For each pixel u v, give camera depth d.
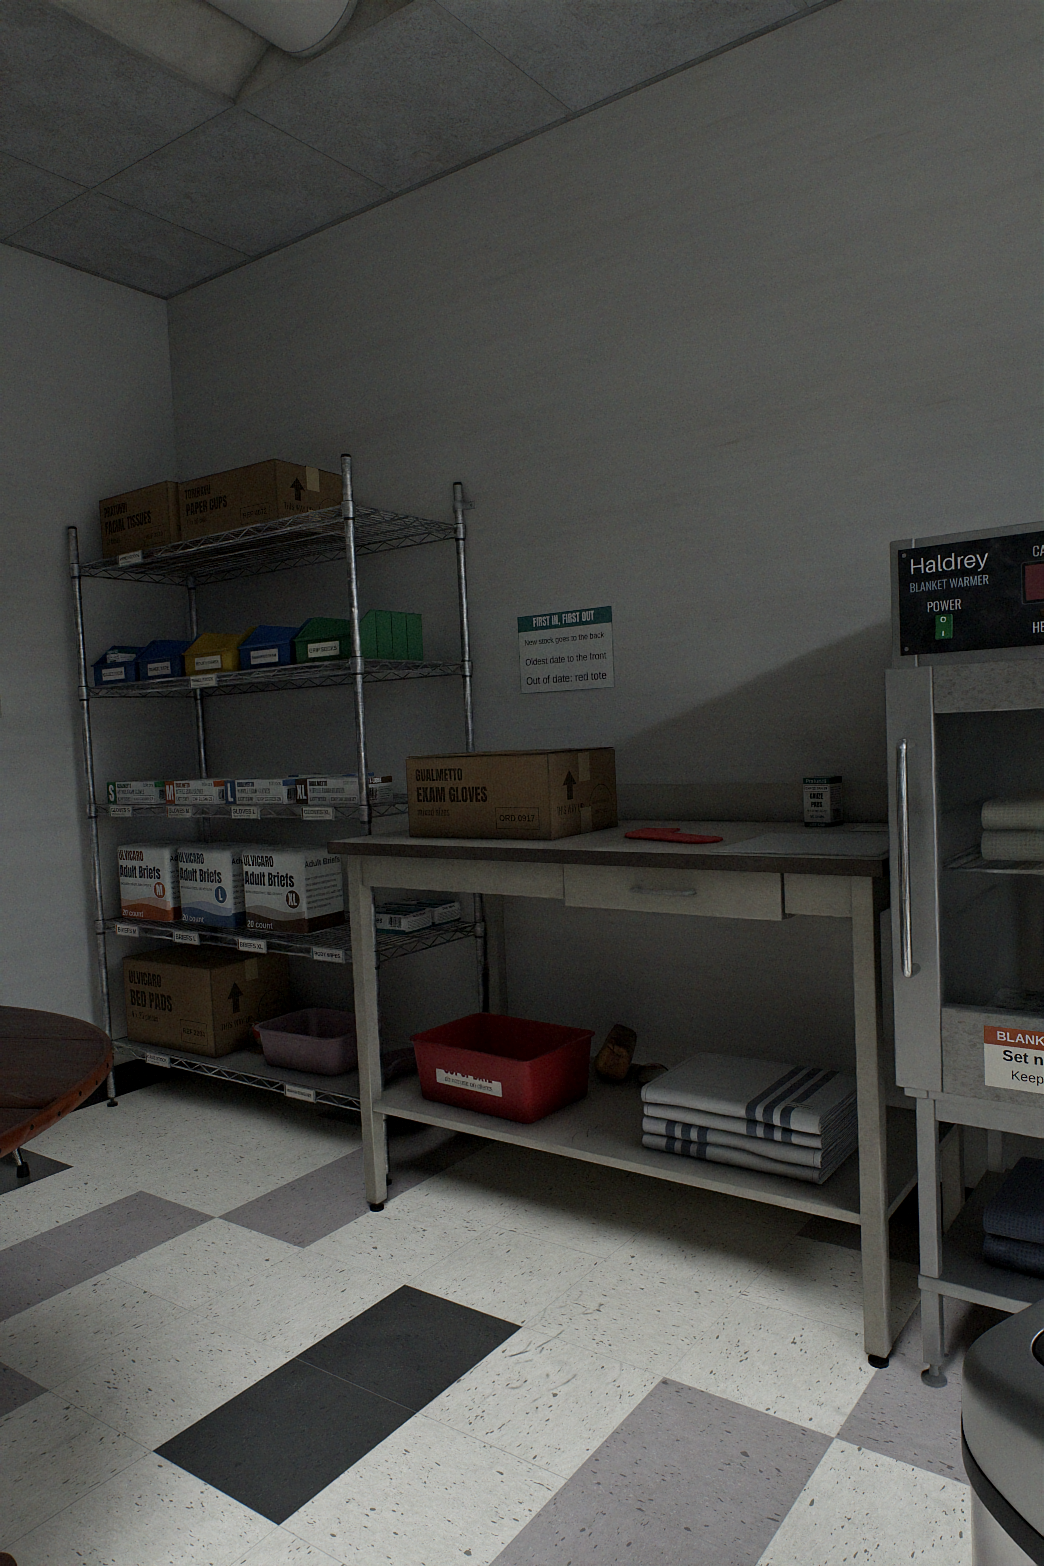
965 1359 0.815
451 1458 1.690
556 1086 2.432
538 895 2.235
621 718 2.764
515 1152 2.905
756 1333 1.996
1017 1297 1.730
